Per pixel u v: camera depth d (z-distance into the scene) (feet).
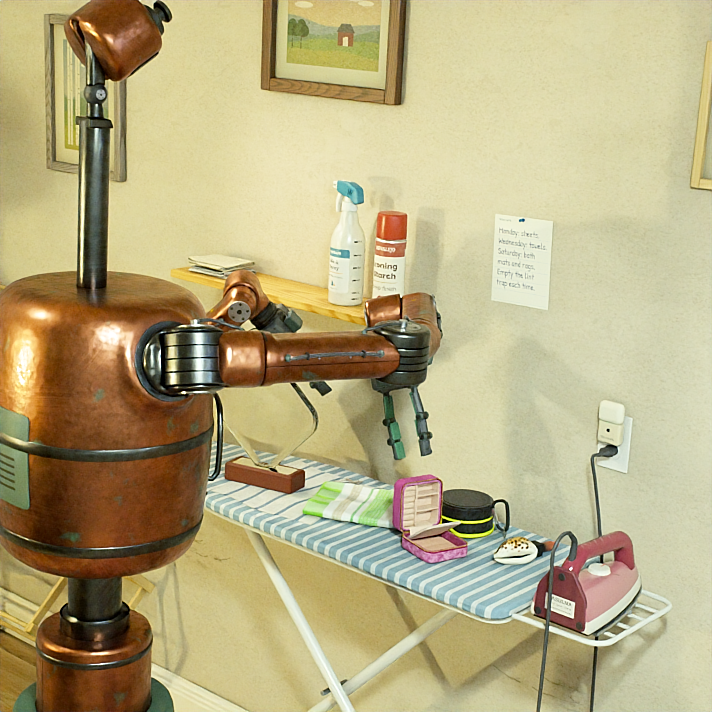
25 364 7.887
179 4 11.497
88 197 8.080
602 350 9.446
